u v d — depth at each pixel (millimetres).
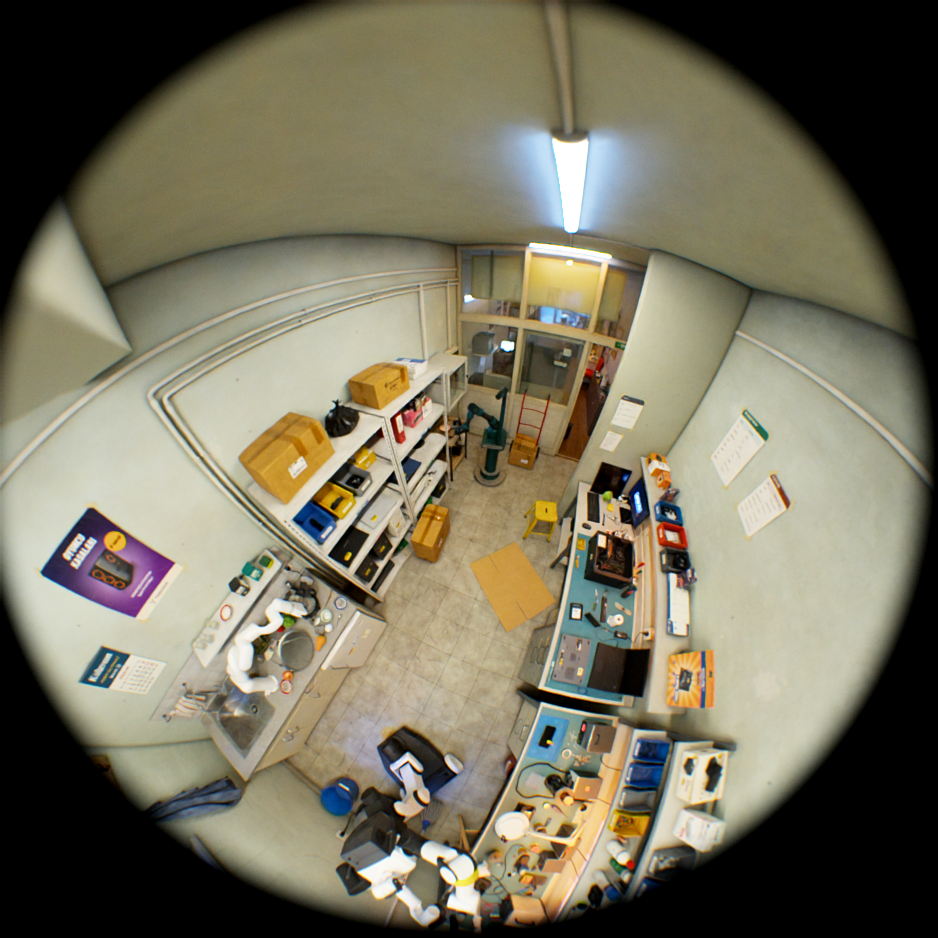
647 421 1610
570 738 752
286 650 1100
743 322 755
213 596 845
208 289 560
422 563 2557
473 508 3120
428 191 567
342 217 717
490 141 256
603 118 120
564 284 2167
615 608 1373
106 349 125
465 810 665
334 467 1192
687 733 353
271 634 1162
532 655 1562
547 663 1163
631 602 1381
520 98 120
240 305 734
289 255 833
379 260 1418
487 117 176
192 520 745
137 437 455
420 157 323
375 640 1812
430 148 285
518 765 668
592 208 572
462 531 2869
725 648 475
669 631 764
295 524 1369
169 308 440
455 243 2119
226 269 589
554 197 550
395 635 1946
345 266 1191
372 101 117
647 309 1114
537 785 542
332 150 226
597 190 408
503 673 1663
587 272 1958
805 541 304
